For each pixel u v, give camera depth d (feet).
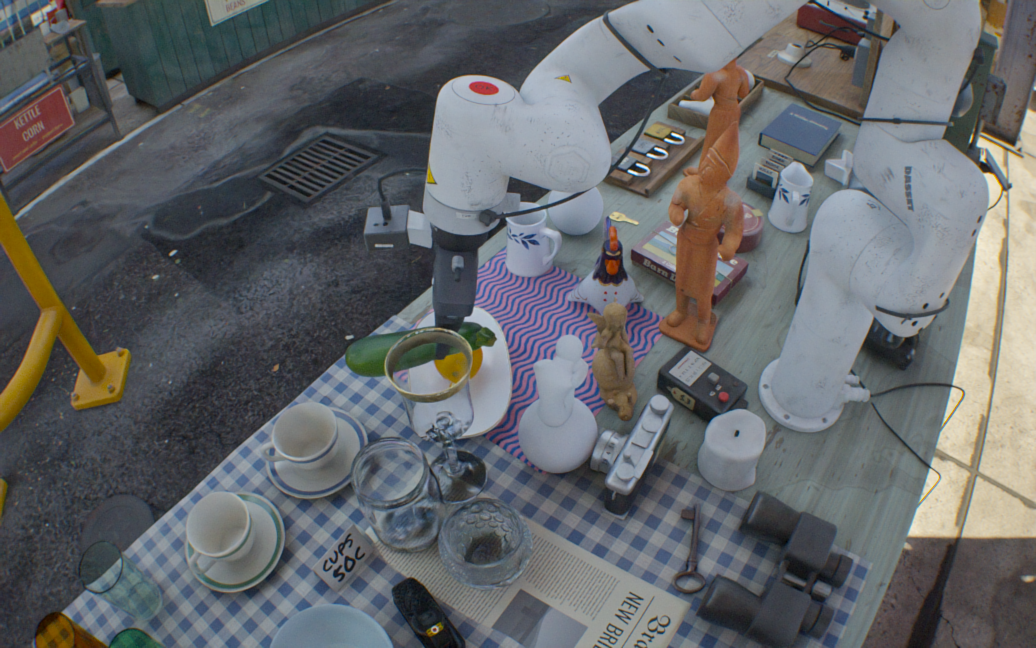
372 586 2.145
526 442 2.323
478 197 1.805
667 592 2.060
